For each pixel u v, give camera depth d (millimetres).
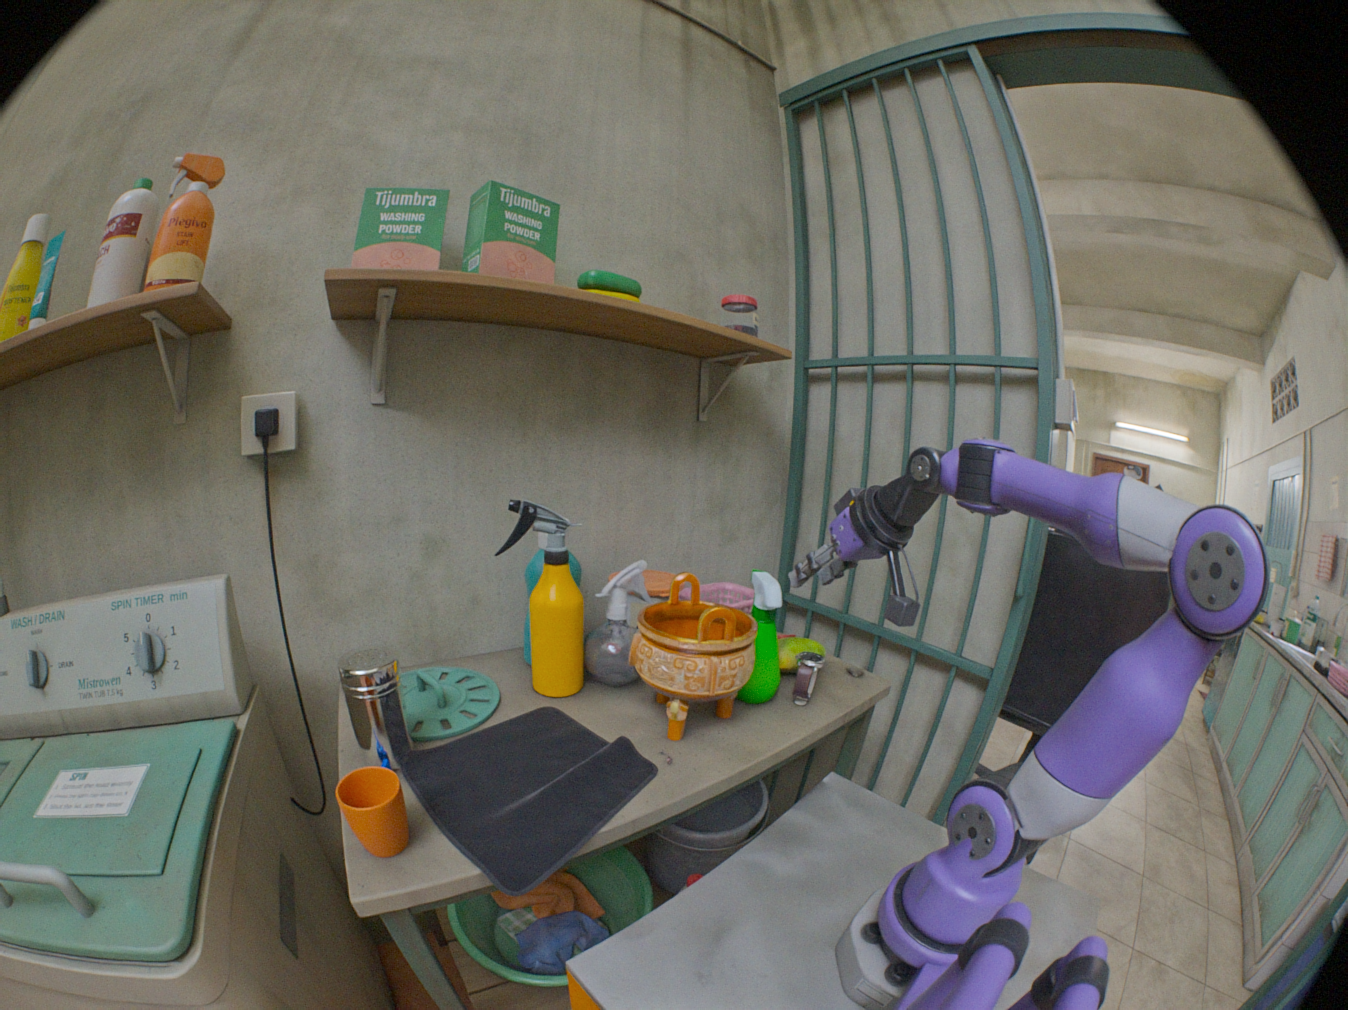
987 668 643
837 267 793
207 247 288
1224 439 1764
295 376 487
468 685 638
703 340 700
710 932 360
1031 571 555
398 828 322
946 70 335
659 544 916
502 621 777
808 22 494
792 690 670
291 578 563
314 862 521
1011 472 227
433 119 427
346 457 566
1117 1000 314
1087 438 3784
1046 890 308
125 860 156
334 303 426
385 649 451
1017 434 568
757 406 962
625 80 541
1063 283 2076
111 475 348
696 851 761
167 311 272
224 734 352
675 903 397
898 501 339
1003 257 479
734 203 772
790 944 337
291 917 334
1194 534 93
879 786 895
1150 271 1150
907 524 356
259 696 484
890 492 346
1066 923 251
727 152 717
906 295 651
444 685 630
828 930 346
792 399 994
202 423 424
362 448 576
